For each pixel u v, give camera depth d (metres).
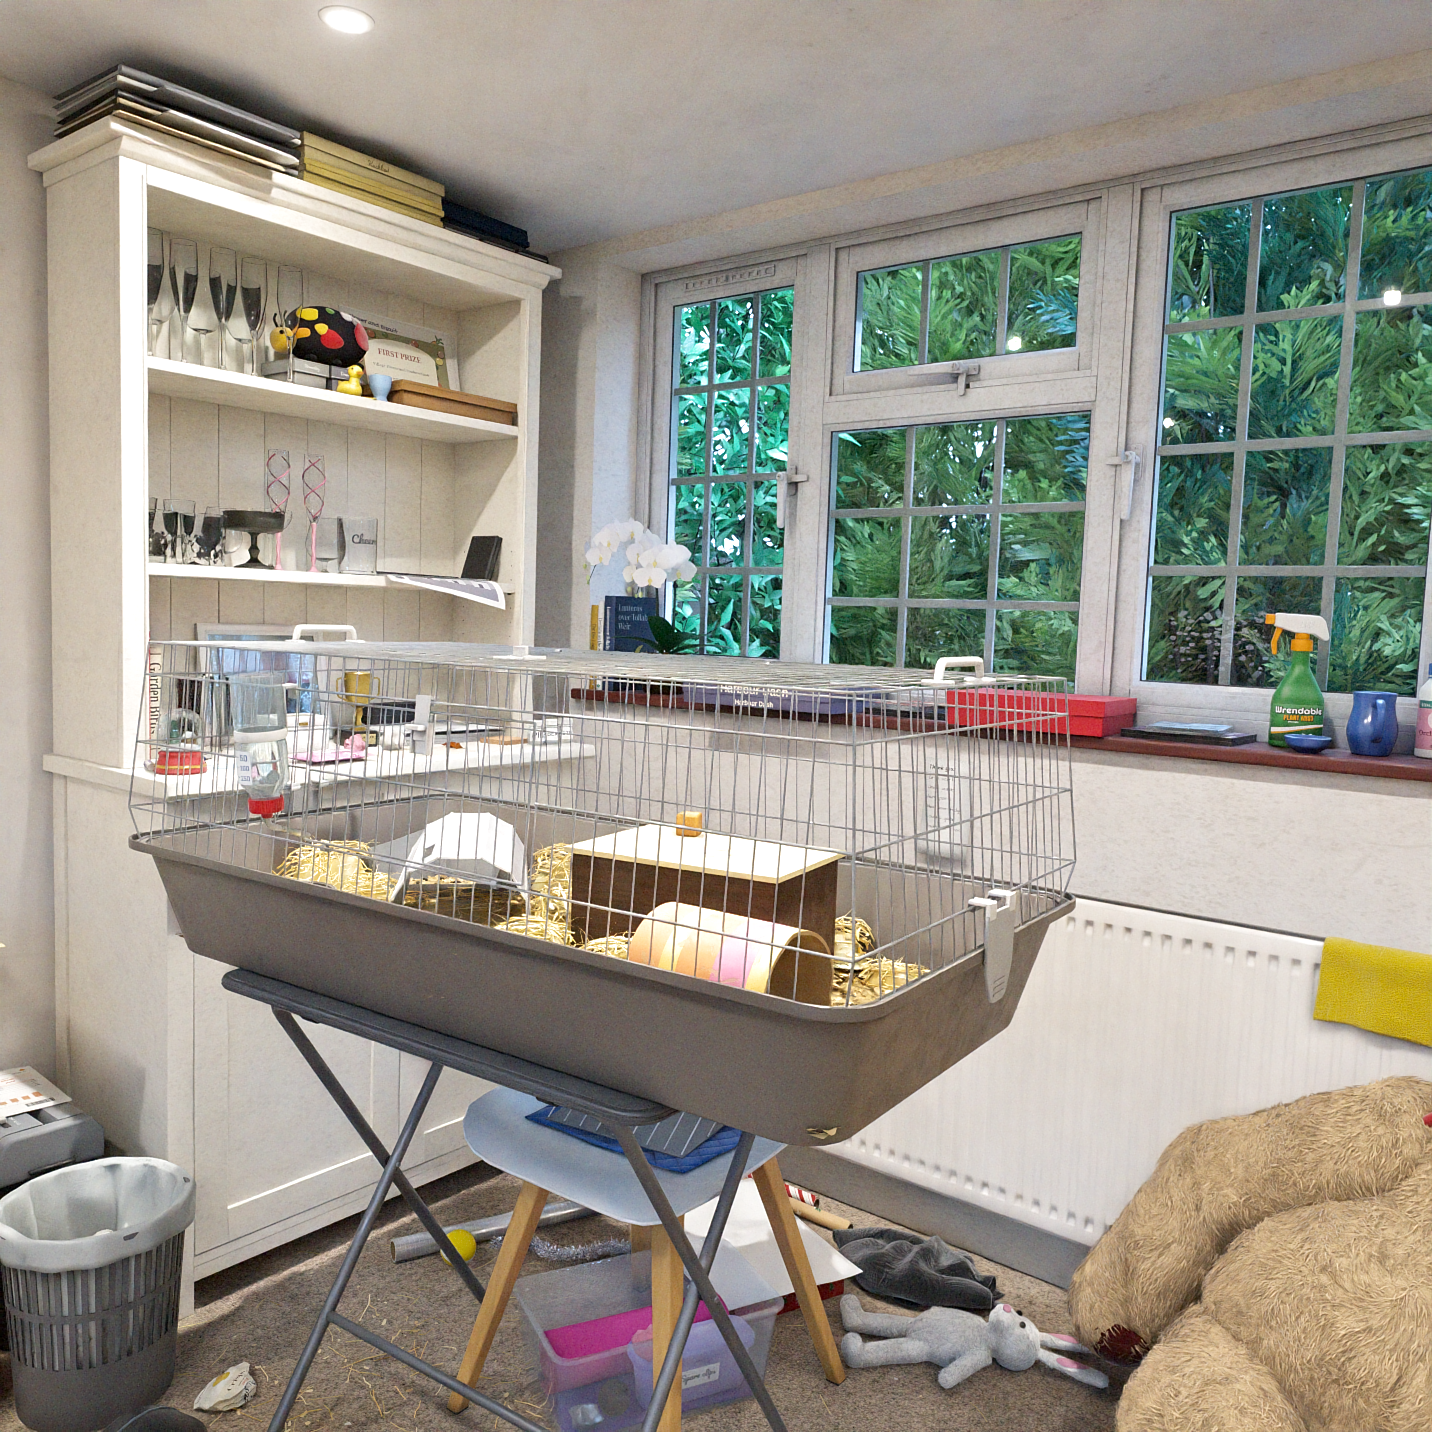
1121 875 2.135
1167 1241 1.808
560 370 2.954
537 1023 1.332
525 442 2.654
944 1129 2.284
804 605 2.714
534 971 1.308
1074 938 2.106
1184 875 2.066
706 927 1.277
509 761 2.450
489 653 1.682
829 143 2.222
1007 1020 1.518
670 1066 1.229
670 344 2.954
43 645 2.185
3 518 2.116
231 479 2.408
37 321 2.133
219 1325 2.016
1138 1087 2.049
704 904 1.512
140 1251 1.742
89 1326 1.728
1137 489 2.248
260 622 2.482
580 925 1.607
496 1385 1.885
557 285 2.947
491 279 2.547
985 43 1.821
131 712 2.026
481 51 1.904
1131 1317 1.825
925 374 2.462
